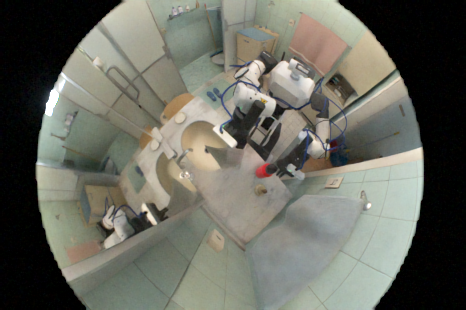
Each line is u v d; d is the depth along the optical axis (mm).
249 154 848
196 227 506
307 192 714
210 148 704
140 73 792
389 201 119
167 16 609
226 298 241
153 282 141
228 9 598
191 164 846
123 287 78
